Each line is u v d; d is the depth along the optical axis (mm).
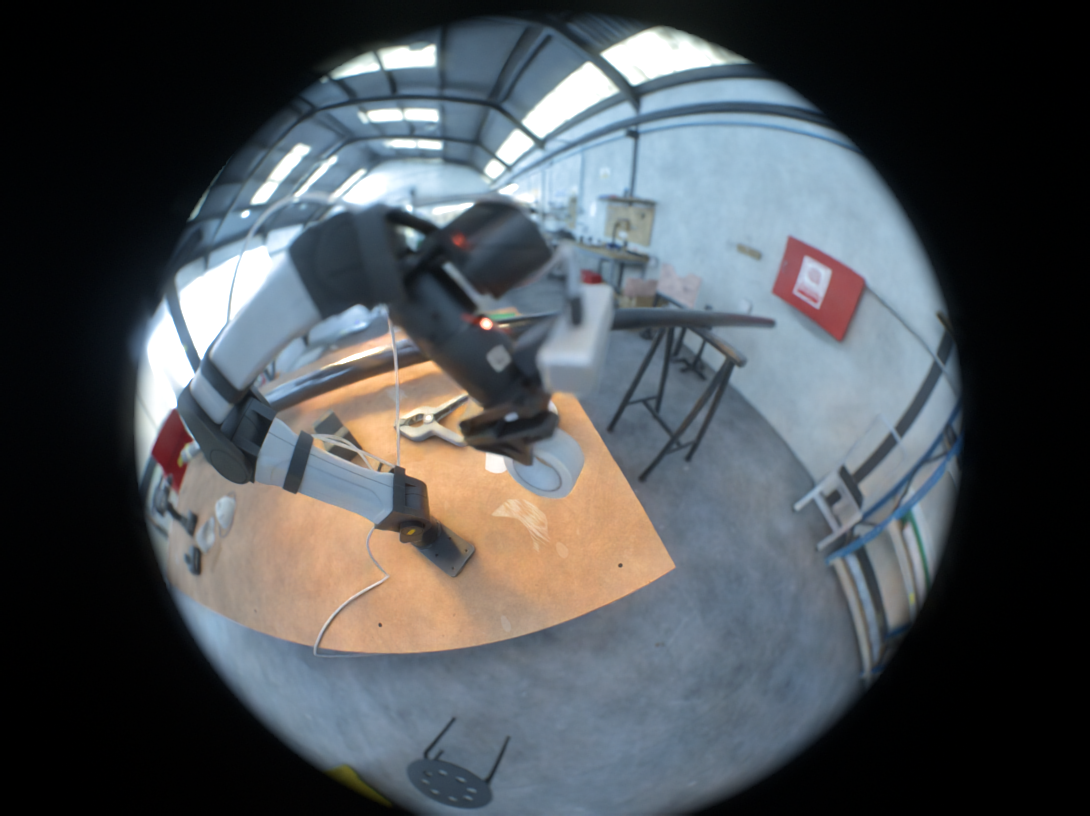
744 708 391
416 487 322
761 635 719
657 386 2227
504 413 175
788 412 1683
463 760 321
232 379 78
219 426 79
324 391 585
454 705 586
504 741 461
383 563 347
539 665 795
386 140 3865
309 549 324
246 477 113
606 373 2328
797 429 1603
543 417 172
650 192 2270
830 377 1153
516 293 3994
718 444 1746
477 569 366
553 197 4765
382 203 66
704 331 995
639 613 969
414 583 333
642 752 363
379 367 625
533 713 601
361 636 239
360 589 302
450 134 4560
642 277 3165
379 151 5046
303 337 2289
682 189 1810
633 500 464
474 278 132
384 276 95
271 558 271
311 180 3310
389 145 4631
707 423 1280
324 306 95
